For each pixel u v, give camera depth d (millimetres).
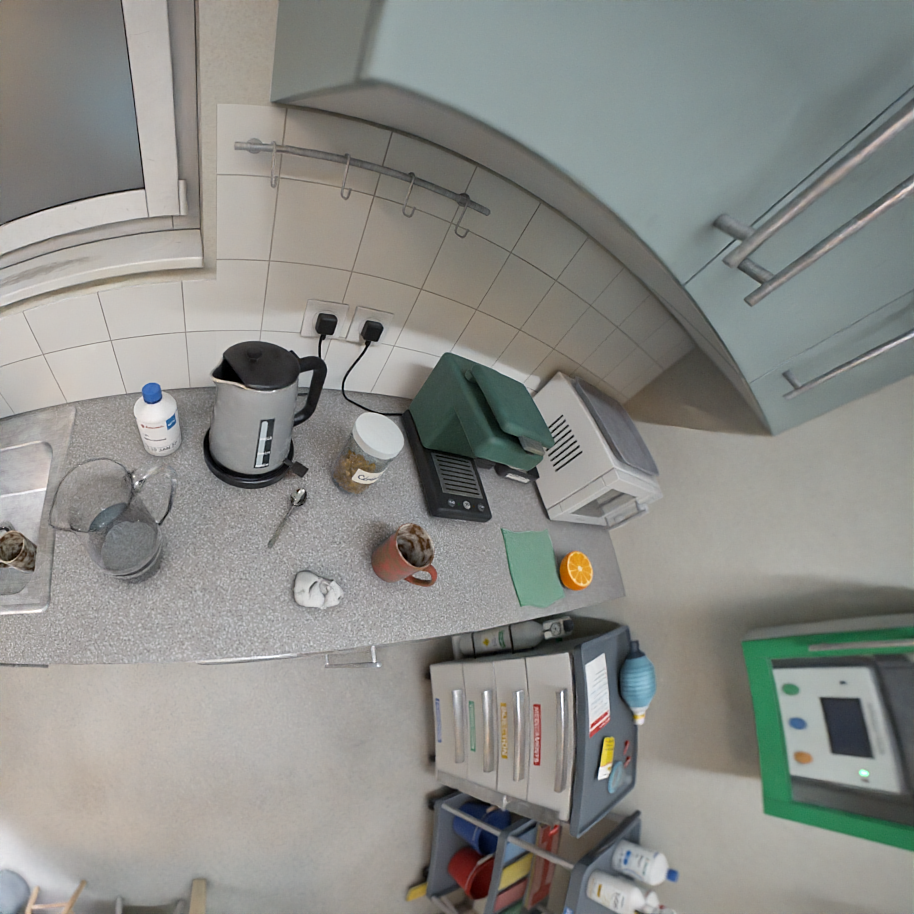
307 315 467
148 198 318
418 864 1087
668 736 303
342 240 316
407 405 660
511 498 597
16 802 1186
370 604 528
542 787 535
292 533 561
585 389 404
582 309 255
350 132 141
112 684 1355
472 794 833
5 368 513
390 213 249
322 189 234
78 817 1184
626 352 277
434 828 1027
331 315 454
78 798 1210
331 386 654
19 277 365
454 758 990
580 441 421
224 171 218
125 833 1171
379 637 512
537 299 292
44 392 605
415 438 590
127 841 1160
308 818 1193
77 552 551
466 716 961
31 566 691
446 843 996
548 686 598
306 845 1156
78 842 1147
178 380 632
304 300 443
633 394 368
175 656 505
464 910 906
